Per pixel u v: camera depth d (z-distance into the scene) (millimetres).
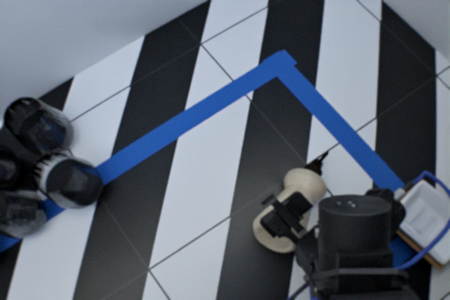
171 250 616
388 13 740
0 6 498
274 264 605
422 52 711
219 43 729
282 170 650
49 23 577
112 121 687
